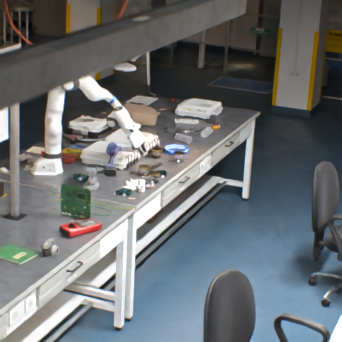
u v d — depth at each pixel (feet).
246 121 24.912
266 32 42.660
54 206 17.886
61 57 5.336
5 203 17.910
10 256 15.393
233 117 25.236
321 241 20.946
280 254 23.069
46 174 19.681
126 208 17.955
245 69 45.245
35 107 36.006
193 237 23.867
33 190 18.713
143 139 19.590
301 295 20.844
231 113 25.654
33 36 51.150
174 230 23.002
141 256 21.199
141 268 21.830
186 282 21.204
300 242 23.903
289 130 34.588
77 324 18.980
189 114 24.987
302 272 22.074
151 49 6.631
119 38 6.067
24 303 14.551
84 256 16.322
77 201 17.248
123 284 18.469
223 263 22.354
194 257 22.618
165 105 26.162
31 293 14.723
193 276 21.541
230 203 26.502
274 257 22.867
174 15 6.954
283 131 34.407
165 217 23.480
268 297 20.658
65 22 50.824
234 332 14.578
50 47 5.414
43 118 34.482
